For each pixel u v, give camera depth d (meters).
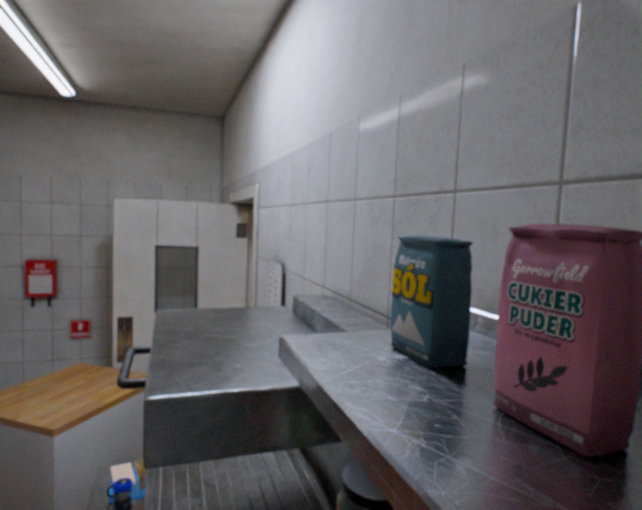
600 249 0.273
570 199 0.497
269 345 0.844
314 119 1.385
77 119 3.376
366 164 1.014
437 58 0.749
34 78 2.851
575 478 0.255
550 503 0.231
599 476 0.258
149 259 2.985
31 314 3.396
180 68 2.540
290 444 0.649
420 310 0.443
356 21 1.080
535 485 0.246
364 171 1.024
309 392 0.421
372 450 0.291
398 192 0.871
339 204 1.172
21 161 3.281
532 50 0.552
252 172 2.414
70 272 3.458
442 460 0.268
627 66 0.437
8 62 2.560
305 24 1.492
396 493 0.260
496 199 0.610
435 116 0.752
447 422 0.321
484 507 0.225
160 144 3.587
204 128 3.689
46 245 3.386
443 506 0.224
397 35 0.883
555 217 0.516
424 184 0.782
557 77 0.516
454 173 0.700
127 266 2.947
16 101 3.236
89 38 2.156
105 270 3.540
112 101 3.357
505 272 0.337
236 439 0.621
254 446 0.631
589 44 0.477
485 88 0.634
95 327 3.555
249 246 3.225
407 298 0.465
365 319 0.927
